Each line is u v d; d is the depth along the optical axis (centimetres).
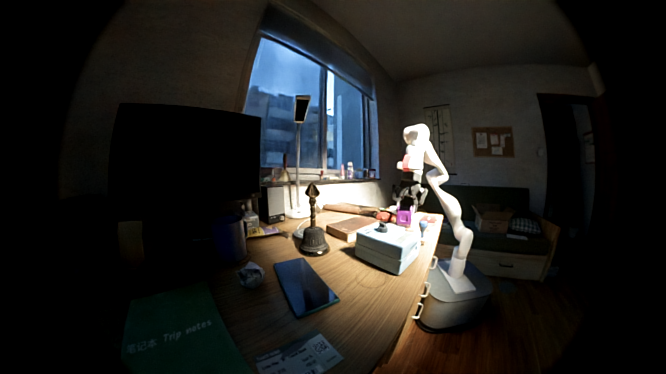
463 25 68.7
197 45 31.8
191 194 32.1
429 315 55.8
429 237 40.2
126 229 11.2
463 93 143.4
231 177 42.4
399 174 212.2
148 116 19.7
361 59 130.5
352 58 121.4
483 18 49.0
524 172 98.6
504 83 98.3
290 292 19.2
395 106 202.8
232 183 42.6
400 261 23.6
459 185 151.8
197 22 26.5
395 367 36.6
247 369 5.9
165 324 5.9
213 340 7.6
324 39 93.6
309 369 7.8
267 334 11.5
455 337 43.2
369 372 7.5
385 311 16.1
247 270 20.5
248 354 8.1
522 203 92.3
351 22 99.3
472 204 137.1
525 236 65.8
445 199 66.3
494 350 22.9
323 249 34.1
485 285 50.5
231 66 47.4
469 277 62.2
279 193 57.0
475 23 59.3
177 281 14.6
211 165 37.2
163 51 21.1
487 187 126.3
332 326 14.0
